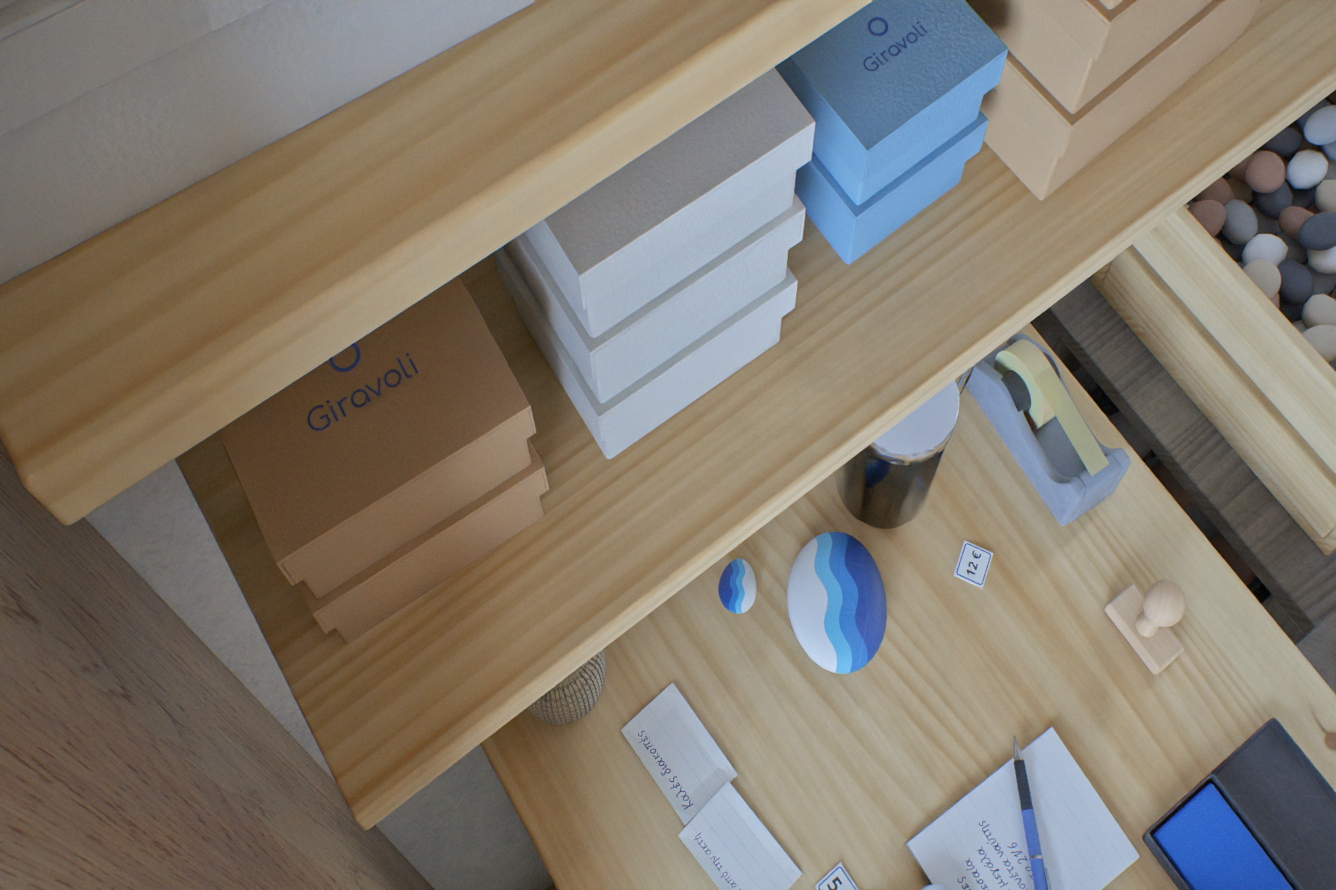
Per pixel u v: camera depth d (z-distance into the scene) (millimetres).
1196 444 1189
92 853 370
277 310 285
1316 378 1051
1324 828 996
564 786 1010
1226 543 1371
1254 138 653
